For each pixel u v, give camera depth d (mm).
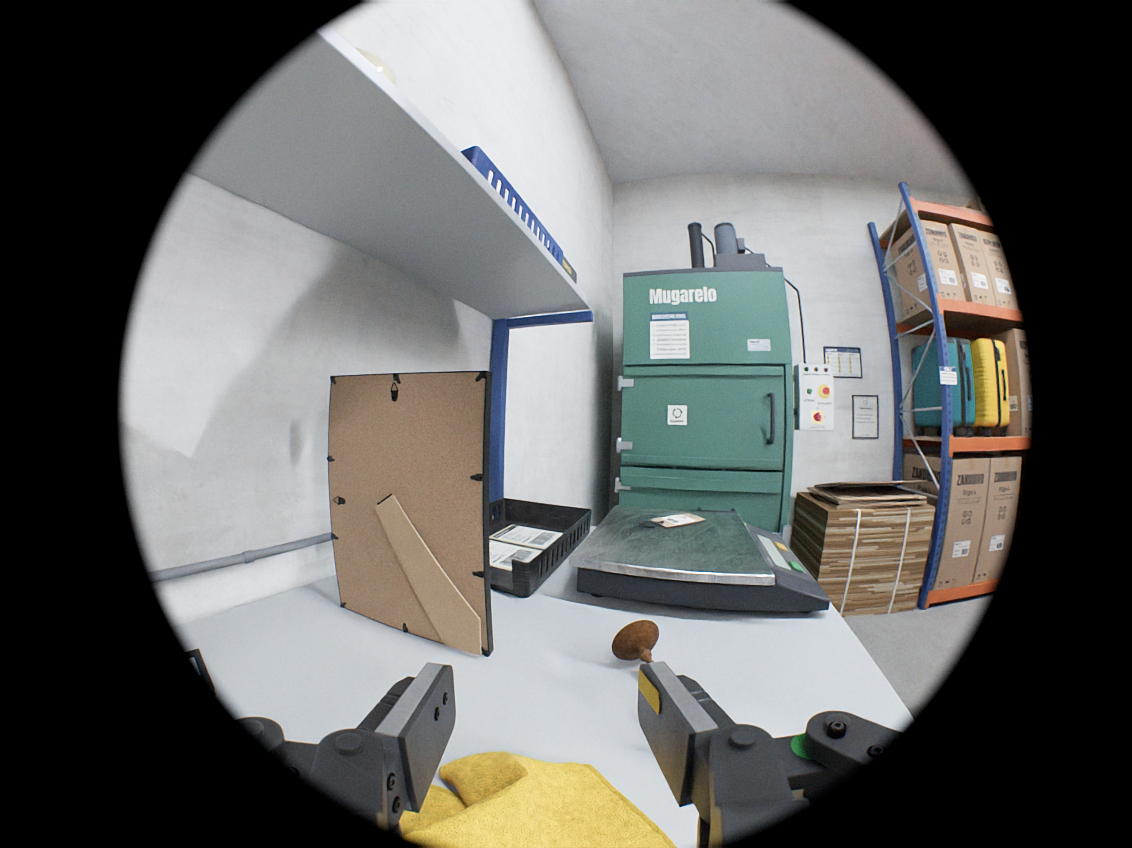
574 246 1612
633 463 1714
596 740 198
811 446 1983
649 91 1547
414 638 320
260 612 273
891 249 1644
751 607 375
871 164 1620
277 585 336
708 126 1776
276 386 364
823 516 1488
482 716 218
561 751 186
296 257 370
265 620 263
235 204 256
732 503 1529
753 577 369
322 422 442
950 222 1210
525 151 1045
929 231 1224
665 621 390
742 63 1186
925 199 1580
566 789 146
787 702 209
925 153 1240
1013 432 1008
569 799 138
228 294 279
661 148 2083
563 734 205
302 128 196
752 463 1494
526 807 108
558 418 1440
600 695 256
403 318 606
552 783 151
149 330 182
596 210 2042
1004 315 980
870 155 1537
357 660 256
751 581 369
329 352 451
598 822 118
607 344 2331
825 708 186
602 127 1917
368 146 250
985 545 998
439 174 317
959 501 1114
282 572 349
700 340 1614
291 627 271
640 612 417
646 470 1689
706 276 1612
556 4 952
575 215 1620
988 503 1022
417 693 55
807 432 1999
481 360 881
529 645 337
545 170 1228
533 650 328
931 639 870
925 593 1130
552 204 1317
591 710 235
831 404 1386
